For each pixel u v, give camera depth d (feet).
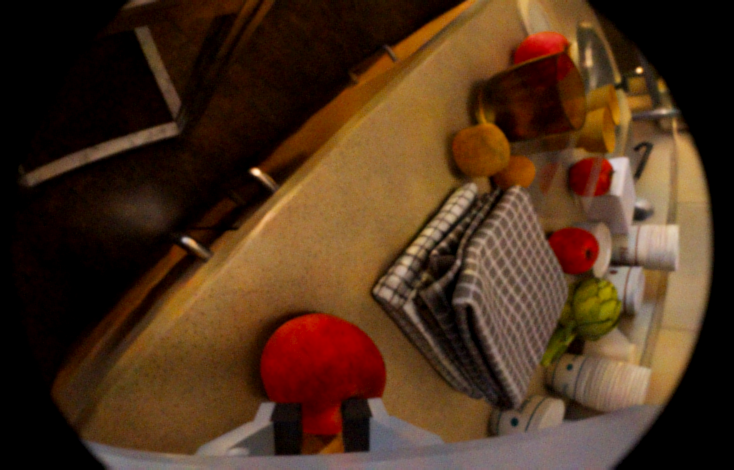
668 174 2.441
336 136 0.741
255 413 0.586
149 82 2.732
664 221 2.207
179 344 0.500
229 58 1.455
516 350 0.747
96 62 2.404
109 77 2.506
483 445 0.210
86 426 0.408
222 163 3.232
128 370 0.455
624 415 0.223
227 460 0.192
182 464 0.179
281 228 0.600
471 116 0.955
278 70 3.520
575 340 1.717
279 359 0.468
